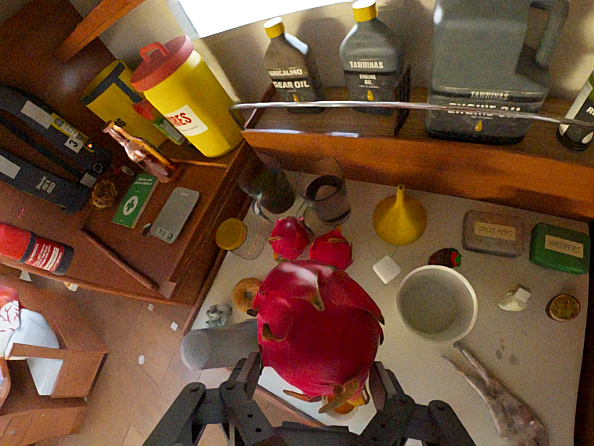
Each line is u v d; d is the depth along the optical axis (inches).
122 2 15.42
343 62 17.25
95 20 17.97
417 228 18.64
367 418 15.14
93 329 75.02
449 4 10.02
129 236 28.83
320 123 22.33
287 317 5.38
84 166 32.25
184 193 27.17
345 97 22.78
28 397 48.85
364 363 5.38
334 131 21.21
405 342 16.61
